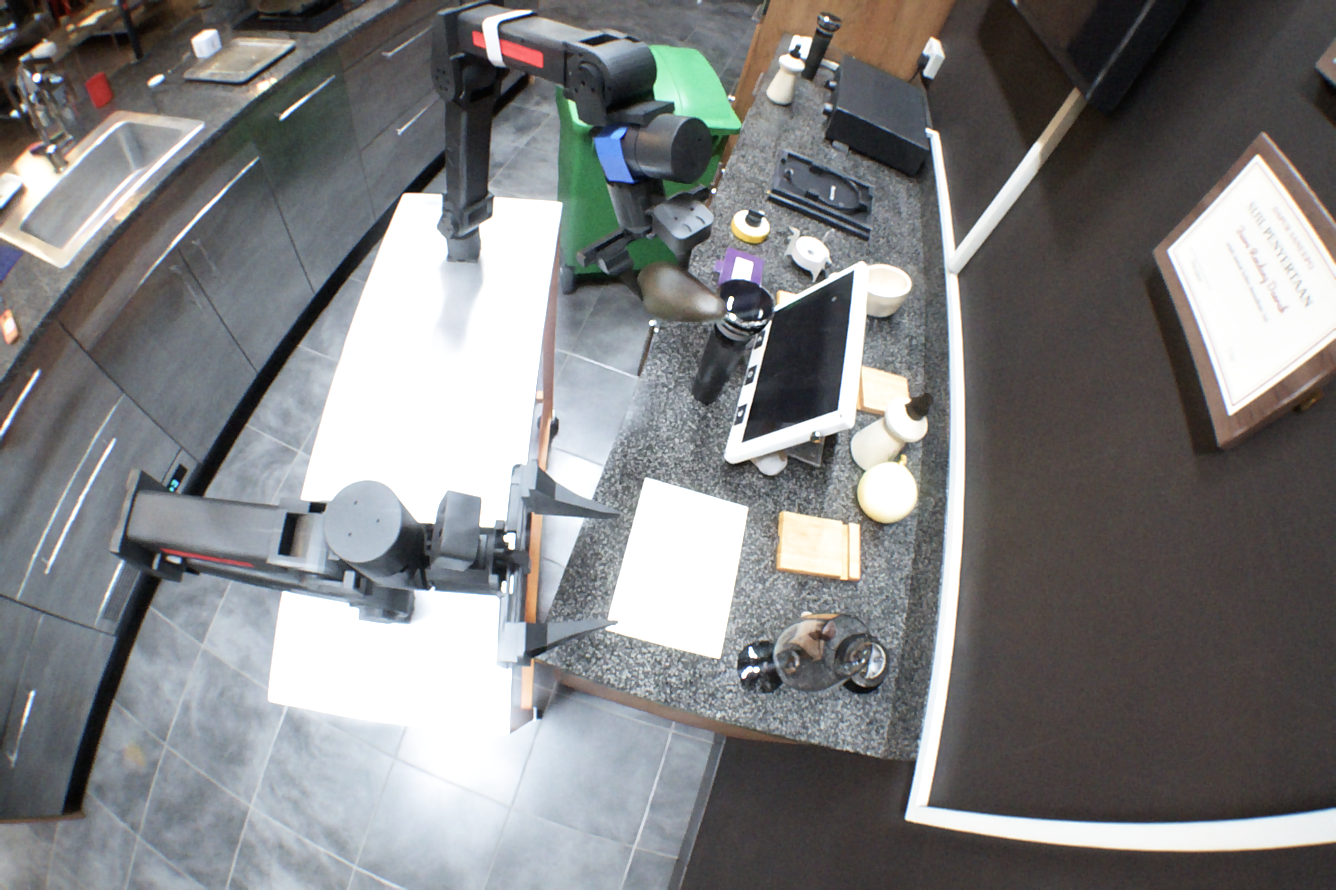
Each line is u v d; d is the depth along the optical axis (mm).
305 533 393
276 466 1517
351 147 1543
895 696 674
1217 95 334
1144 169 467
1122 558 402
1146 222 459
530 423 779
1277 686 197
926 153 1205
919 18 1431
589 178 1536
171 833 928
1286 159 243
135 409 1020
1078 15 508
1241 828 166
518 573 431
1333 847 96
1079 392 537
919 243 1150
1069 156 640
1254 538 260
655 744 1387
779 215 1084
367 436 721
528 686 1221
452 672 608
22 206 749
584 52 422
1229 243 318
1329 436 206
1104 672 371
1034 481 580
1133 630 357
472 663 618
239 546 382
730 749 1269
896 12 1444
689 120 441
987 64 1011
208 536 380
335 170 1518
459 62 531
